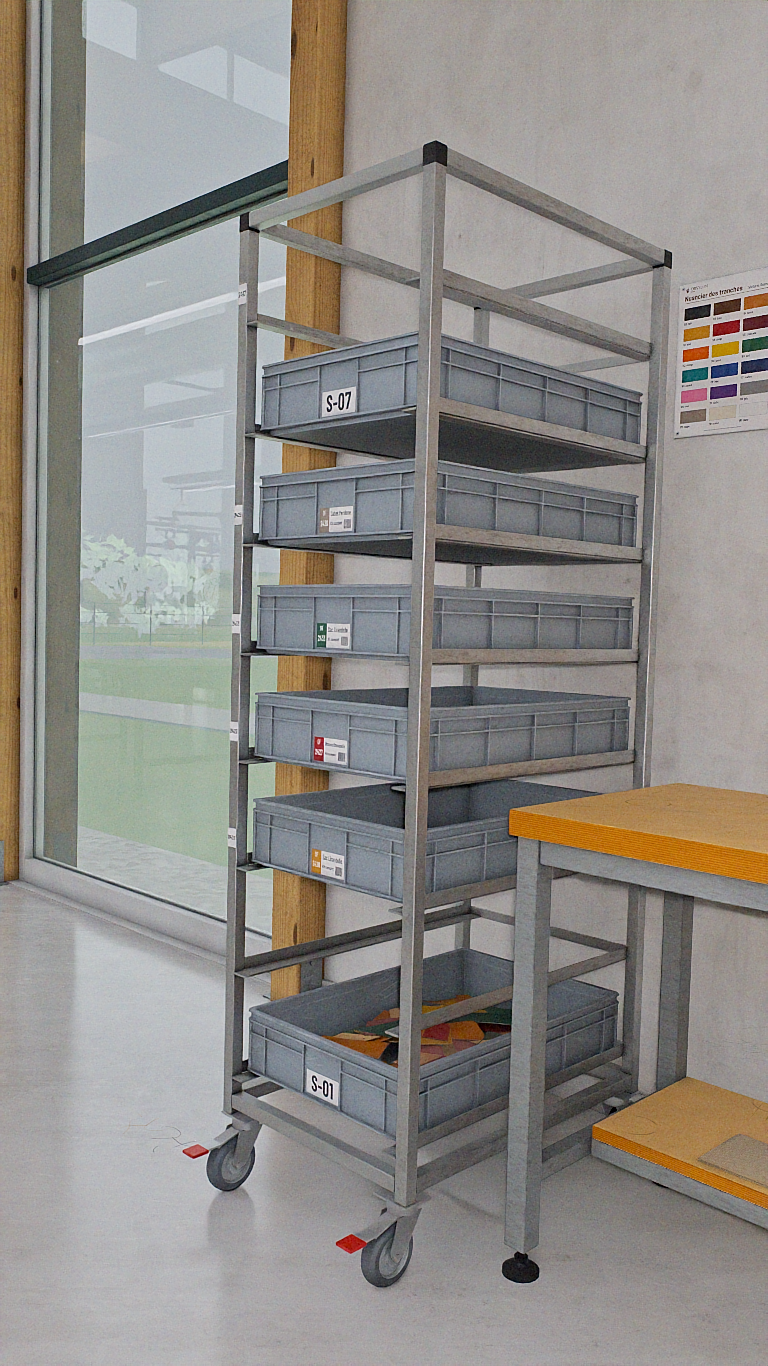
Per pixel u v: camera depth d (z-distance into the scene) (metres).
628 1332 1.644
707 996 2.210
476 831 1.841
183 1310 1.667
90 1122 2.276
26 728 4.255
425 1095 1.794
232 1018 2.019
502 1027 2.185
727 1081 2.184
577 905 2.424
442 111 2.647
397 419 1.778
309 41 2.829
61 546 4.362
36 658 4.258
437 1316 1.669
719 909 2.188
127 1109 2.340
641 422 2.287
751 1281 1.781
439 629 1.751
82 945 3.490
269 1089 2.089
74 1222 1.901
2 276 4.131
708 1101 1.977
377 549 2.018
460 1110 1.861
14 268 4.162
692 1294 1.742
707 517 2.188
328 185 1.794
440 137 2.653
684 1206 2.007
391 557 2.190
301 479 1.898
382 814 2.234
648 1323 1.666
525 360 1.854
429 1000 2.367
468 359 1.765
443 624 1.761
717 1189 1.712
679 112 2.212
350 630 1.821
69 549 4.387
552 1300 1.717
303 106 2.850
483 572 2.589
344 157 2.885
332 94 2.849
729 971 2.176
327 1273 1.772
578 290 2.388
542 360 2.458
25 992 3.044
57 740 4.399
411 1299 1.710
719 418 2.162
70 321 4.333
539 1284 1.757
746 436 2.128
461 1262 1.812
